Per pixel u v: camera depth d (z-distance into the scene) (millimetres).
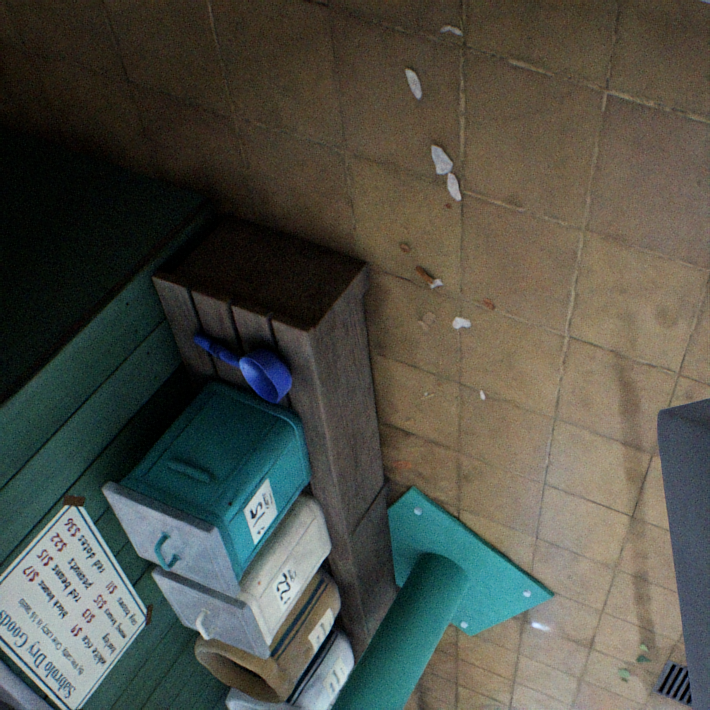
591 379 1446
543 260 1286
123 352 1386
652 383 1398
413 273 1414
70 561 1455
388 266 1424
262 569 1615
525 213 1232
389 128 1209
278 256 1426
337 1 1089
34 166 1473
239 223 1463
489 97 1111
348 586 2002
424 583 2072
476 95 1116
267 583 1624
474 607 2277
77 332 1279
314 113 1239
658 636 2039
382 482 1925
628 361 1380
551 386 1498
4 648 1381
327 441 1533
